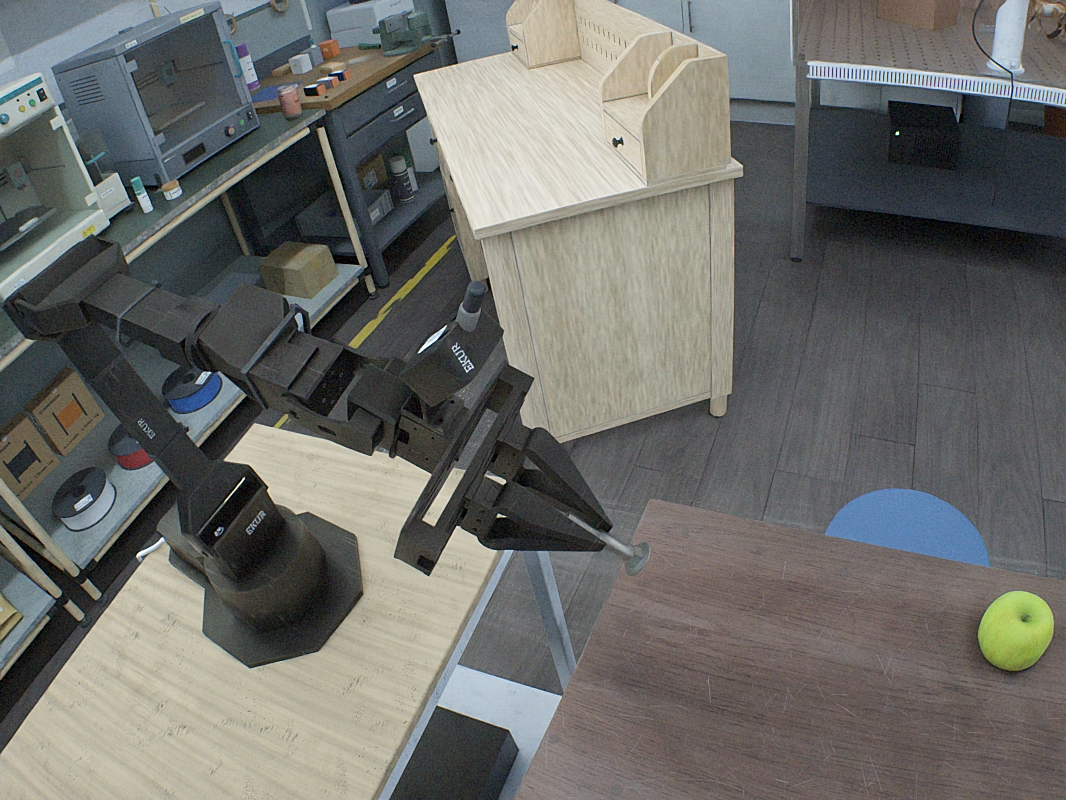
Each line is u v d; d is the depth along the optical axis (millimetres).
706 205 1546
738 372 2102
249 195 2937
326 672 694
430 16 3839
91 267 517
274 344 447
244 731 648
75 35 1990
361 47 2809
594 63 2142
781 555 759
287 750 628
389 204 2952
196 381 2113
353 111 2403
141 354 2437
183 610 776
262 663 706
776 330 2225
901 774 548
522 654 1514
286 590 711
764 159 3203
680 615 725
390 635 721
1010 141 2602
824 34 2226
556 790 601
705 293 1698
